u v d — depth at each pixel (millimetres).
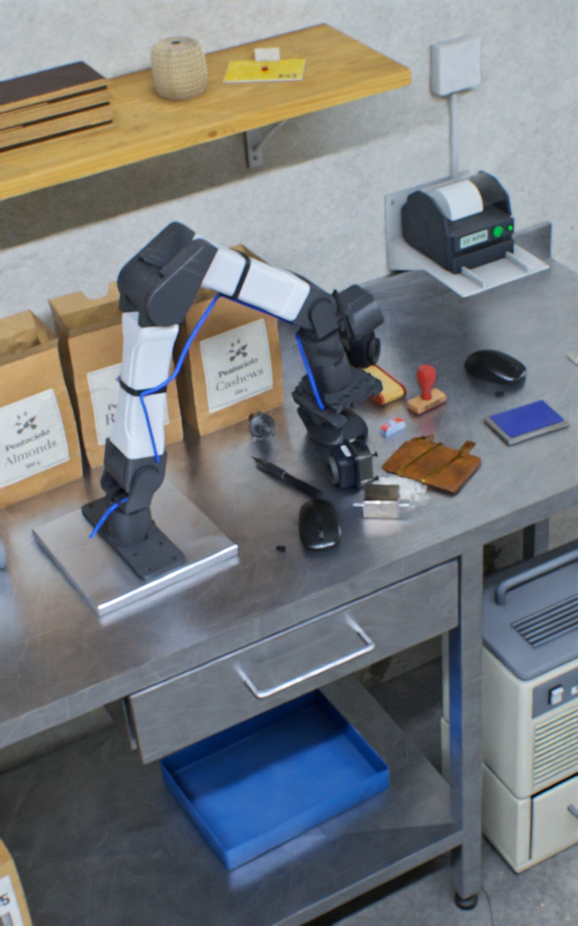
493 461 2205
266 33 2215
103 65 2112
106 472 2053
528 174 2607
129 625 1962
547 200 2660
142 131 1951
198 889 2429
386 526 2096
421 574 2071
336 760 2635
